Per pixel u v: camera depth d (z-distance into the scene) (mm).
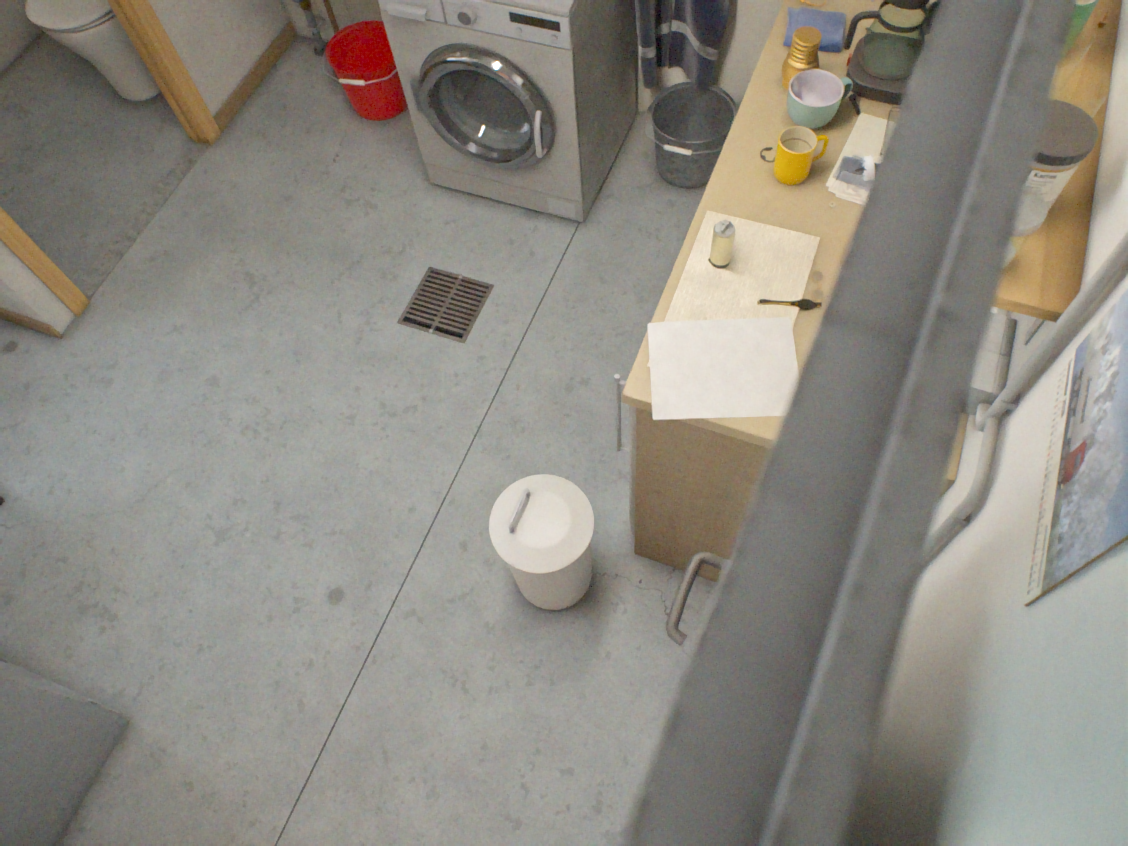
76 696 2117
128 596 2434
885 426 264
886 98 1909
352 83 3056
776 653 234
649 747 2153
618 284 2844
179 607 2408
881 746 1373
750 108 1945
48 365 2837
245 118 3342
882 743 1372
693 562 1283
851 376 274
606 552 2404
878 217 303
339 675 2289
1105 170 1147
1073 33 1245
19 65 3584
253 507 2541
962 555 1252
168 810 2156
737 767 221
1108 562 765
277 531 2500
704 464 1743
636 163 3097
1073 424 948
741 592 243
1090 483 848
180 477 2605
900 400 266
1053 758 751
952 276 269
